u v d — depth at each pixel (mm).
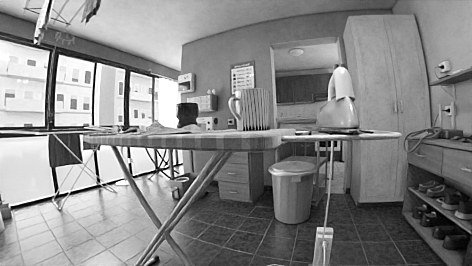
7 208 910
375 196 1432
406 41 1258
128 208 1627
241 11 1997
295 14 2058
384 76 1375
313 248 1042
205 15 2022
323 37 1987
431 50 1093
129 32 2090
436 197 842
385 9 1652
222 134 279
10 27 1009
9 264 511
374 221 1229
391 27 1301
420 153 942
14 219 915
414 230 956
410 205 1117
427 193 896
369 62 1421
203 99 2434
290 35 2139
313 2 1771
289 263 922
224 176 1920
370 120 1447
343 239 1084
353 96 291
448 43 869
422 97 1238
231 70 2448
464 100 800
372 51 1401
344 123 272
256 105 391
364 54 1433
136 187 649
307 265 883
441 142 714
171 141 314
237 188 1867
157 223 601
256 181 1989
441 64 960
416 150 997
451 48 850
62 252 752
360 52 1446
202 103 2442
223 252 1061
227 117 2505
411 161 1063
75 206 1444
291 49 3227
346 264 827
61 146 1441
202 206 1838
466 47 710
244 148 261
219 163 518
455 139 740
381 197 1408
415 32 1210
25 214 1036
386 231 1052
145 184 2526
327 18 1948
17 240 703
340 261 865
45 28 827
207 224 1449
